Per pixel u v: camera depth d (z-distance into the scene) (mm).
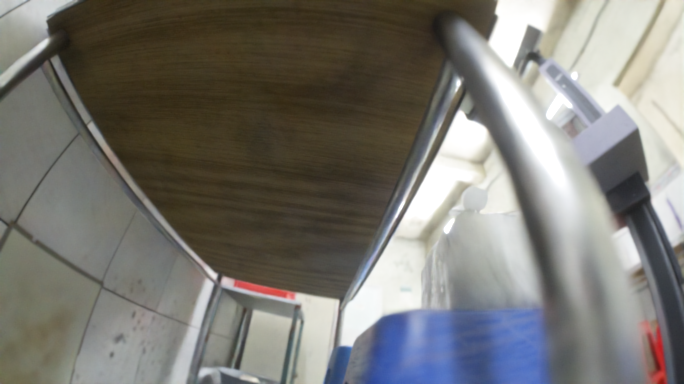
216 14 184
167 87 253
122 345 425
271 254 625
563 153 58
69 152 285
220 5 177
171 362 638
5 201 164
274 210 447
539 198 58
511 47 2098
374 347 151
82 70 224
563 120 660
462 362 122
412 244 5606
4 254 159
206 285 911
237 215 484
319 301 1586
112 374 369
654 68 1423
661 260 268
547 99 2130
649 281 288
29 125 193
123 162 392
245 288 1030
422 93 231
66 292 282
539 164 61
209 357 938
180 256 713
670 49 1079
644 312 786
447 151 3476
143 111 286
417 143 221
